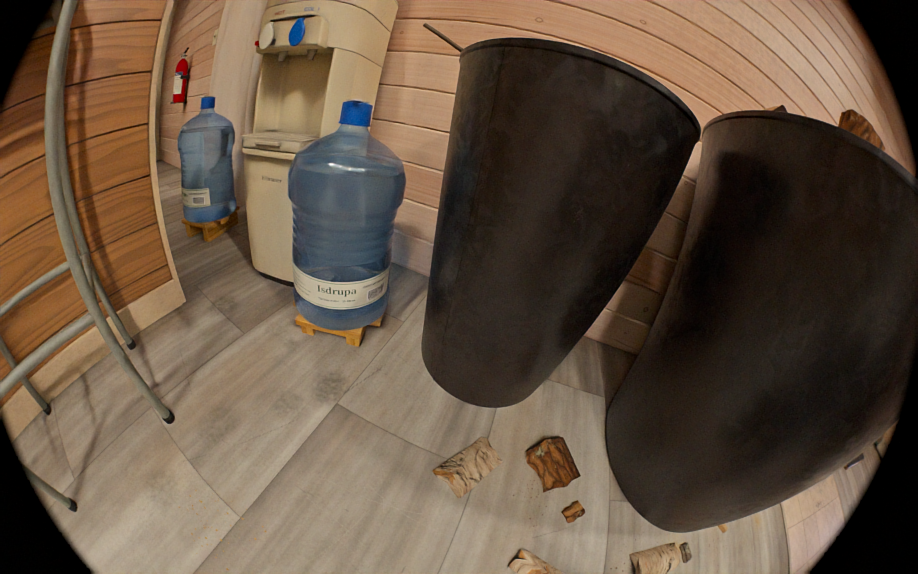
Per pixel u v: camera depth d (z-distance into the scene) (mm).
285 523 224
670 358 342
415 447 420
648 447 325
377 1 435
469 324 428
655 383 366
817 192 85
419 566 222
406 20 608
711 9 271
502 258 349
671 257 634
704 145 321
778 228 148
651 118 211
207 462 244
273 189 560
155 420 238
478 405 527
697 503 188
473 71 298
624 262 330
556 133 253
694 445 230
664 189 268
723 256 250
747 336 188
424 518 301
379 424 445
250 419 356
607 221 283
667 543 211
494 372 454
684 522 202
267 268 675
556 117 245
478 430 479
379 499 315
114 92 154
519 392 500
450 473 371
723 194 252
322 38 394
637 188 258
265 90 503
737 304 213
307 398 445
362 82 569
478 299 397
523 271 343
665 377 341
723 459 173
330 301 514
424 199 837
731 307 224
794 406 95
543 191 288
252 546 163
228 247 784
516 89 256
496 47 253
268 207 584
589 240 299
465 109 329
